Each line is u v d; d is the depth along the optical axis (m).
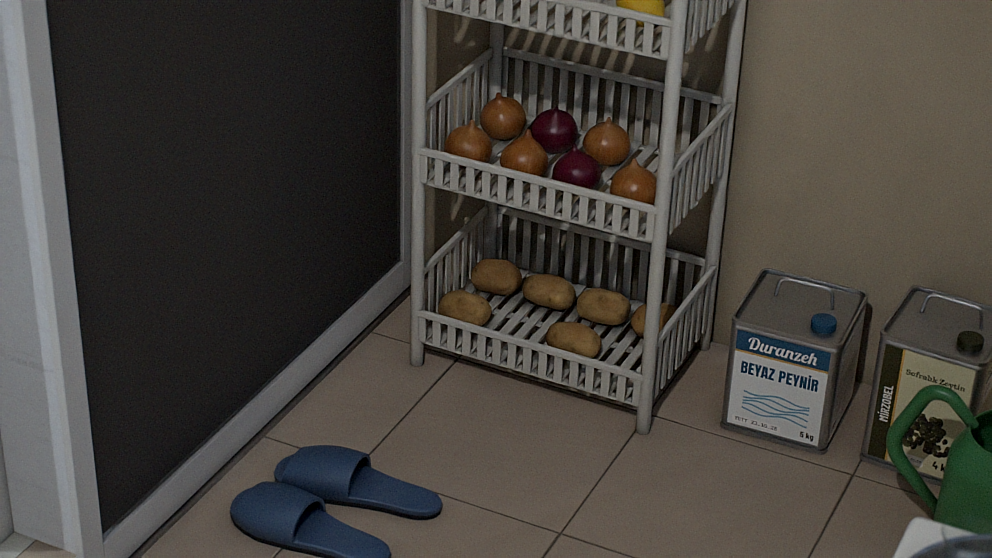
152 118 2.341
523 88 3.008
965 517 2.506
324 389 2.924
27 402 2.459
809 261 2.920
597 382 2.867
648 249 3.017
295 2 2.643
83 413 2.355
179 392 2.575
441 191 3.181
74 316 2.282
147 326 2.501
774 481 2.753
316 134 2.751
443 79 3.070
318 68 2.755
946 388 2.524
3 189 2.288
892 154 2.769
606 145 2.827
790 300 2.819
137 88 2.336
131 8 2.238
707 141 2.901
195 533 2.612
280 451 2.783
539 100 3.005
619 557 2.593
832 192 2.844
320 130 2.759
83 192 2.245
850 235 2.865
